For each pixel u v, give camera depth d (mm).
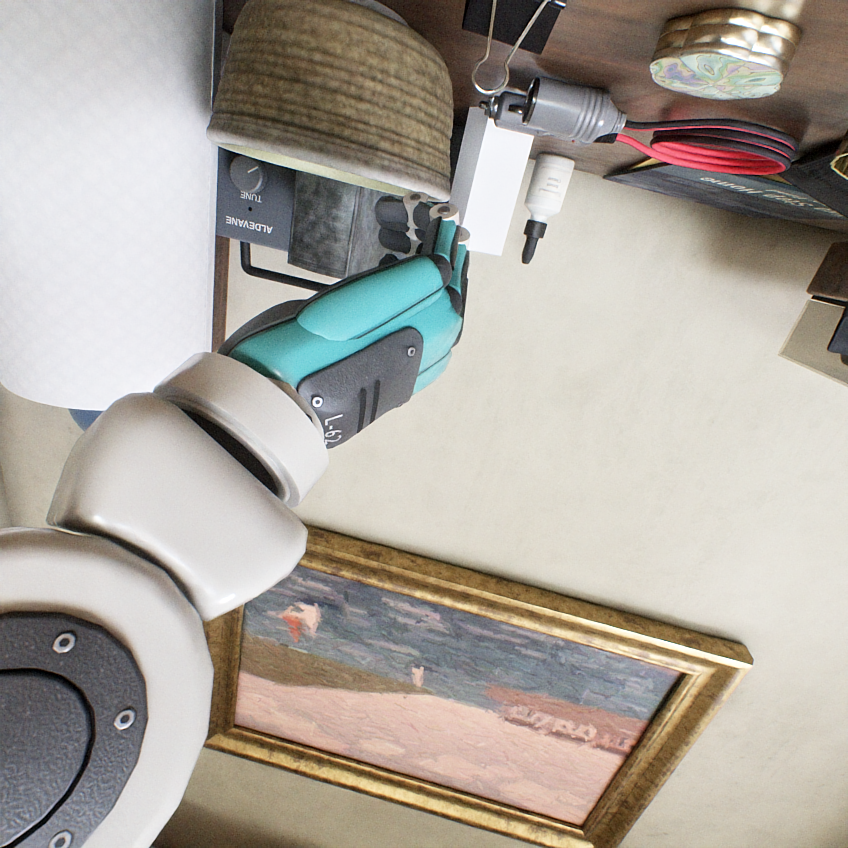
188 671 77
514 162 386
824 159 259
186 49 238
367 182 312
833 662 788
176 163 254
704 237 575
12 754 60
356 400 123
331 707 989
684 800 971
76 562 69
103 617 70
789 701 833
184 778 75
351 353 119
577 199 578
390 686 939
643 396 661
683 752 858
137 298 267
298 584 867
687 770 936
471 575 802
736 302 598
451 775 1021
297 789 1151
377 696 956
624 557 766
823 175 273
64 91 215
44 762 62
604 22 181
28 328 258
